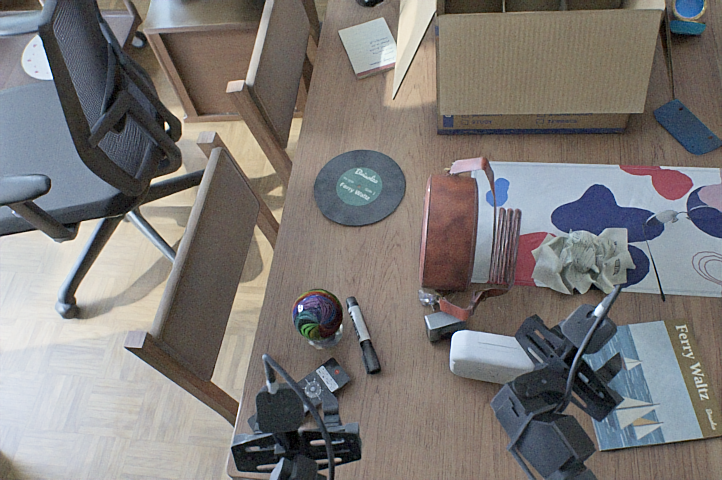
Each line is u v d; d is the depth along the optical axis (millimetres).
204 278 1126
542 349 894
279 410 720
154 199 2115
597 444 984
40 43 2520
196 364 1119
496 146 1281
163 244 2004
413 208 1229
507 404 773
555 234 1167
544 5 1298
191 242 1099
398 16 1493
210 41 2099
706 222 1147
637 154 1235
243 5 2055
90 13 1554
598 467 967
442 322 1056
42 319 2067
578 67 1075
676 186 1190
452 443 1007
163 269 2112
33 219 1620
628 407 998
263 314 1152
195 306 1103
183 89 2269
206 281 1133
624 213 1174
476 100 1123
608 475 960
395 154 1298
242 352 1937
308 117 1371
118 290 2091
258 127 1328
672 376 1014
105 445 1842
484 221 1197
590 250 1093
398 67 1248
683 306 1077
